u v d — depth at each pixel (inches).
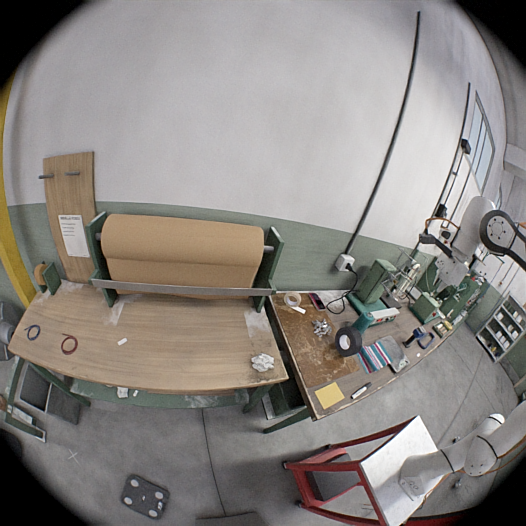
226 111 18.91
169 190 22.97
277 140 23.10
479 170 39.56
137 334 22.75
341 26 11.53
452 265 13.79
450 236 14.40
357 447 35.43
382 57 15.34
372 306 42.97
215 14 8.46
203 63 13.69
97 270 19.65
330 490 18.06
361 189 31.53
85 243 21.39
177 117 17.47
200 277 24.79
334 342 31.64
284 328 31.95
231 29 10.92
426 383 58.78
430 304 41.60
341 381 24.73
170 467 22.18
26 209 12.55
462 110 22.11
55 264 20.70
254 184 26.26
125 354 19.31
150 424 30.25
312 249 36.88
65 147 12.36
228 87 16.85
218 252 22.79
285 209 30.12
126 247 18.38
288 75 17.25
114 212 21.54
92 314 21.40
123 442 22.11
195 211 26.05
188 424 34.61
